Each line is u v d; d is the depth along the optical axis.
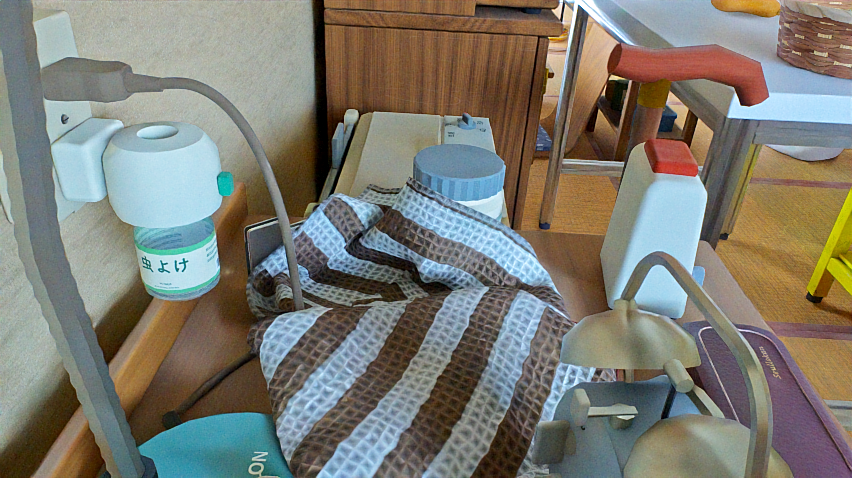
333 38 1.039
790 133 0.744
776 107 0.711
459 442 0.320
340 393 0.330
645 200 0.418
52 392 0.368
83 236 0.391
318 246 0.479
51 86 0.296
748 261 1.756
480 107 1.090
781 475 0.185
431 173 0.446
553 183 1.792
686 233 0.423
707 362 0.371
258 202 0.796
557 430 0.250
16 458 0.339
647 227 0.426
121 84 0.302
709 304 0.193
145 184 0.304
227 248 0.512
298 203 1.051
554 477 0.270
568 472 0.262
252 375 0.392
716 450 0.186
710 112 0.800
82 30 0.377
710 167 0.782
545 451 0.256
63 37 0.314
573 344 0.245
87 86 0.298
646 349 0.228
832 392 1.312
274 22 0.826
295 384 0.328
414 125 0.868
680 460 0.186
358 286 0.477
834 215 2.032
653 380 0.260
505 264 0.467
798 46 0.791
